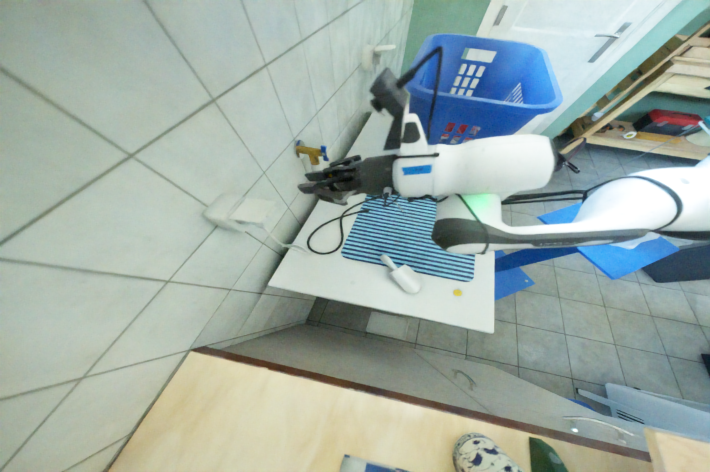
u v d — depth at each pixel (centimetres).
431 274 50.2
